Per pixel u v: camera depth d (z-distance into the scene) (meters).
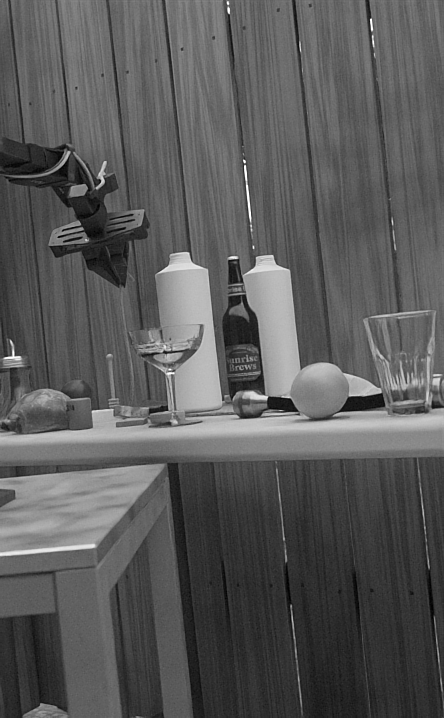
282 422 1.086
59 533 0.704
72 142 2.044
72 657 0.645
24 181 1.234
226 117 1.813
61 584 0.645
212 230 1.846
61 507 0.837
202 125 1.846
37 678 2.191
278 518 1.800
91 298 2.037
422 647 1.639
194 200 1.867
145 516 0.903
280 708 1.814
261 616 1.828
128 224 1.346
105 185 1.390
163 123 1.902
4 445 1.290
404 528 1.647
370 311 1.662
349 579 1.717
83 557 0.644
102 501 0.848
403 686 1.664
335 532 1.728
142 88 1.928
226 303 1.836
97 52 1.989
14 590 0.649
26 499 0.915
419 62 1.585
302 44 1.711
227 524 1.863
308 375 1.055
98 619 0.644
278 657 1.811
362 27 1.642
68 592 0.645
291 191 1.743
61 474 1.105
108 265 1.421
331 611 1.742
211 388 1.375
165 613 1.083
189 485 1.913
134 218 1.353
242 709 1.866
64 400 1.371
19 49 2.127
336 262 1.695
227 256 1.829
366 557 1.692
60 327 2.100
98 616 0.644
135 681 2.023
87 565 0.644
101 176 1.358
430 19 1.570
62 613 0.645
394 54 1.609
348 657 1.727
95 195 1.298
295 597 1.785
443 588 1.610
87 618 0.644
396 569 1.660
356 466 1.694
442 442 0.926
